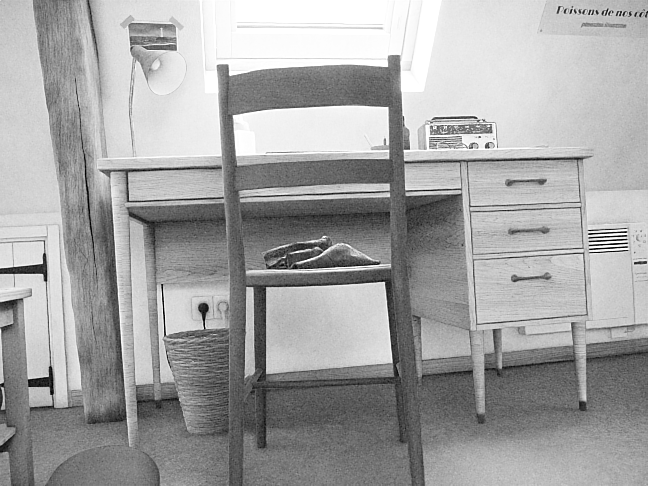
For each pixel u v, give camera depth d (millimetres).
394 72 1120
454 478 1239
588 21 1944
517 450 1385
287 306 2222
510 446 1416
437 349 2321
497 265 1614
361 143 2115
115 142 1948
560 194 1653
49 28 1529
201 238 2039
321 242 1342
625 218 2486
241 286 1161
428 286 1909
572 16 1923
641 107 2216
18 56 1709
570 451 1352
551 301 1640
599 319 2365
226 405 1671
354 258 1256
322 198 1538
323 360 2240
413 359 1131
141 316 2128
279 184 1115
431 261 1869
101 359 1800
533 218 1637
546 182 1647
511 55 1983
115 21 1694
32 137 1884
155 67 1660
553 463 1285
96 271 1739
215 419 1657
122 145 1959
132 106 1712
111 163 1419
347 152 1523
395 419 1712
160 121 1927
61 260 2084
